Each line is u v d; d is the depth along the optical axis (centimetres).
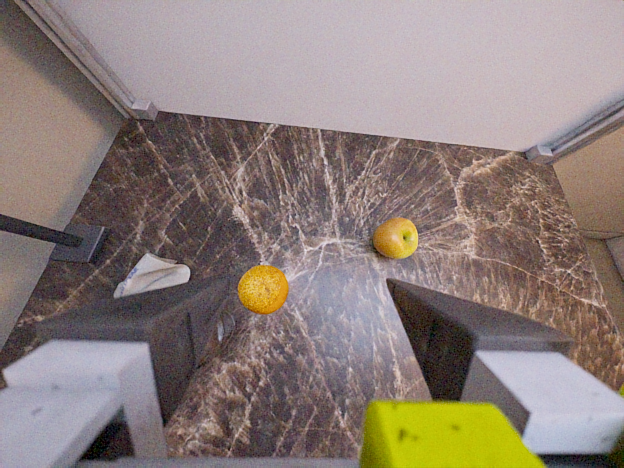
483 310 6.7
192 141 41.4
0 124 37.0
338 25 28.0
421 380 29.7
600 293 36.3
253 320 30.8
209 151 40.8
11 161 38.7
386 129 43.9
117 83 37.1
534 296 35.3
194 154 40.3
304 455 25.9
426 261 36.1
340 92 36.9
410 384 29.4
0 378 26.3
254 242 35.0
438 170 43.3
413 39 28.9
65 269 31.4
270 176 39.8
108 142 56.8
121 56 33.7
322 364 29.5
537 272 36.9
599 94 34.0
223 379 28.0
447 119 40.5
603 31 26.6
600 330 34.0
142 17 28.7
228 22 28.5
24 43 39.1
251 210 37.1
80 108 49.4
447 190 41.7
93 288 30.8
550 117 38.5
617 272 125.5
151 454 5.1
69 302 29.9
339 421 27.3
